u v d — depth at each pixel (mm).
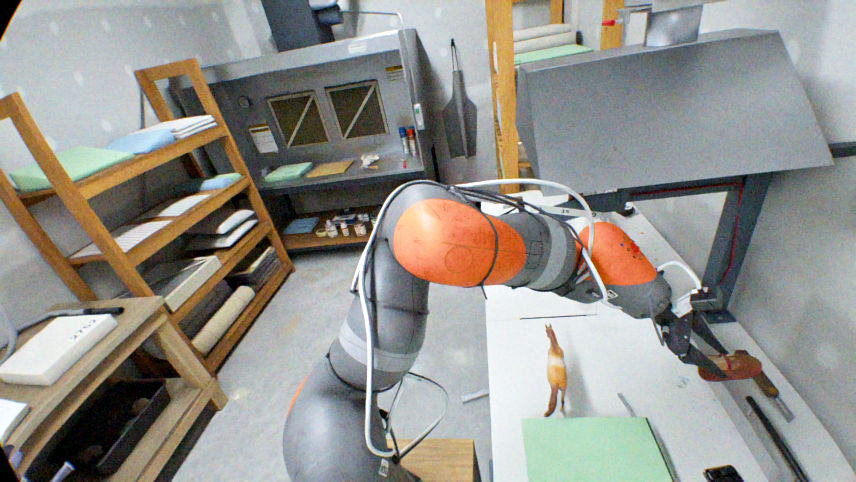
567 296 732
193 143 2457
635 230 1634
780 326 969
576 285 701
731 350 1036
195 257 2785
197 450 2015
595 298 700
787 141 646
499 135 2966
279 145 3584
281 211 4275
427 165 3853
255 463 1895
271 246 3642
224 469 1893
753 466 780
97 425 1921
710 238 1252
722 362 734
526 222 552
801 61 819
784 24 853
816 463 756
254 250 3297
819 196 813
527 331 1219
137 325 1719
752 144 655
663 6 701
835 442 803
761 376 938
